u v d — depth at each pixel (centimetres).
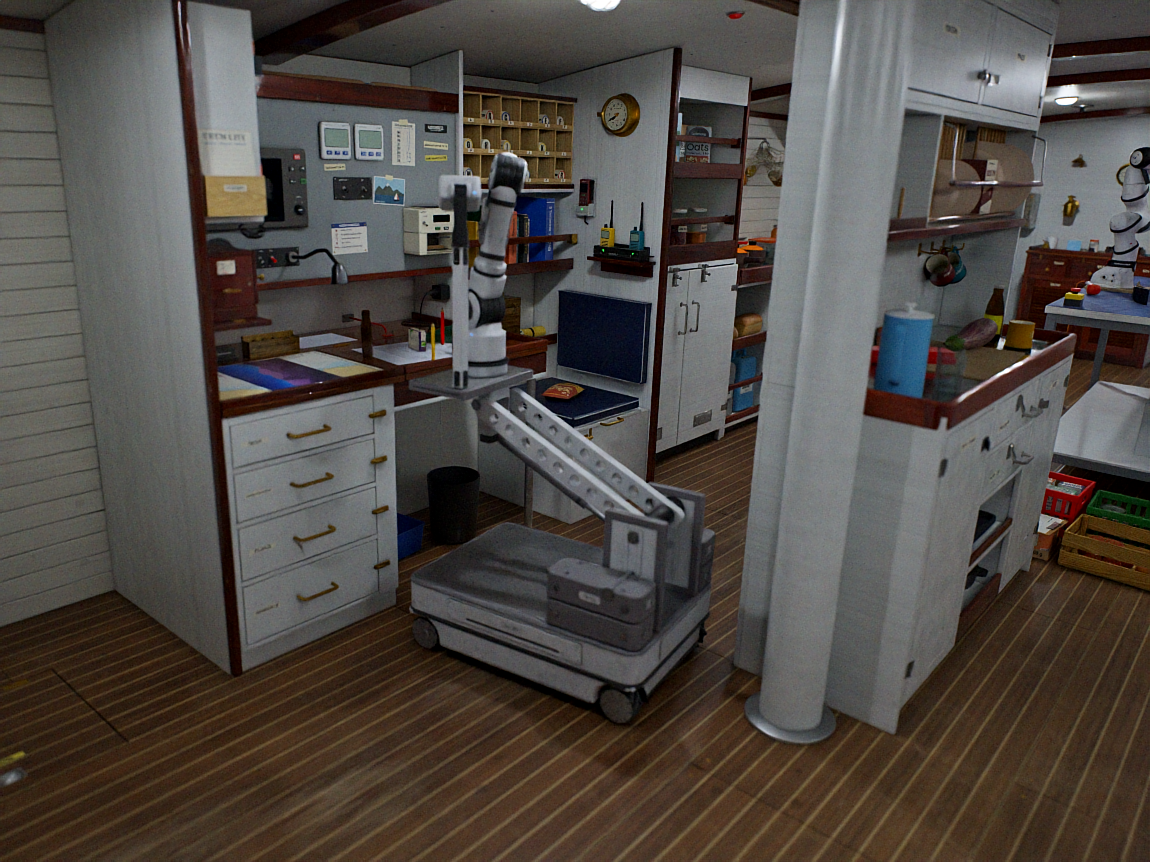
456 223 233.7
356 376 264.4
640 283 386.9
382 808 206.5
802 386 215.7
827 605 228.2
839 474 217.1
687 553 258.5
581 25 307.9
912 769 226.6
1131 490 435.1
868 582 236.0
